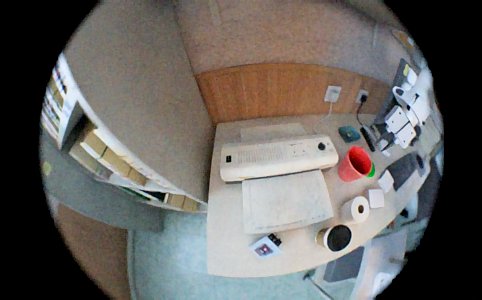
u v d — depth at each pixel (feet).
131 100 0.418
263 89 1.440
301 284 1.460
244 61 1.166
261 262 0.710
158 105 0.647
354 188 0.923
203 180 1.268
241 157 1.110
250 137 1.442
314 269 1.678
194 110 1.219
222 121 1.857
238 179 1.107
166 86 0.720
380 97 1.224
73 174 0.634
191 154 1.080
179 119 0.915
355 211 0.643
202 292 1.542
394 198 0.599
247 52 1.078
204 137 1.460
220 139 1.640
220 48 1.026
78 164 0.766
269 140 1.211
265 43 0.987
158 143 0.643
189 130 1.084
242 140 1.430
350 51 0.835
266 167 1.023
